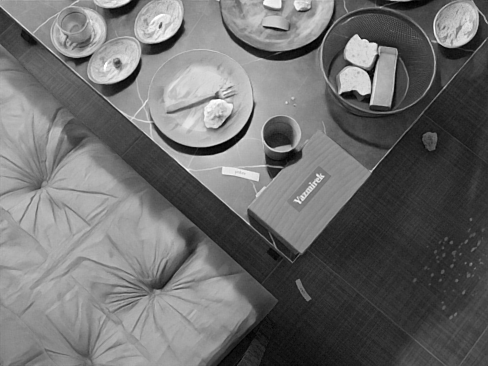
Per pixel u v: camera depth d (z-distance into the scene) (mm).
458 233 1825
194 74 1130
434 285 1783
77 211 1333
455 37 1163
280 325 1742
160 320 1285
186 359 1252
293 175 1046
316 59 1152
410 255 1804
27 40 1923
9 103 1375
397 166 1874
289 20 1164
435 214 1838
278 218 1026
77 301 1281
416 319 1756
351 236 1814
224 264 1324
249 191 1083
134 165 1854
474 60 1973
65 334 1280
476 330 1753
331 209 1032
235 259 1788
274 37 1153
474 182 1867
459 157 1887
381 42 1165
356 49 1119
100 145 1417
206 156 1097
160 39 1138
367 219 1829
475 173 1875
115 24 1160
